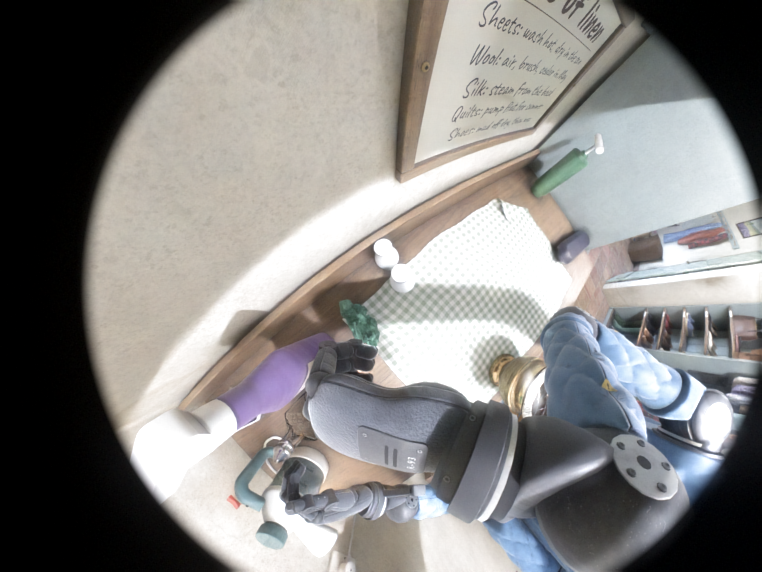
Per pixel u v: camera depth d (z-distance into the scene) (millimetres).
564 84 155
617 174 286
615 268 1971
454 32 56
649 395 142
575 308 242
